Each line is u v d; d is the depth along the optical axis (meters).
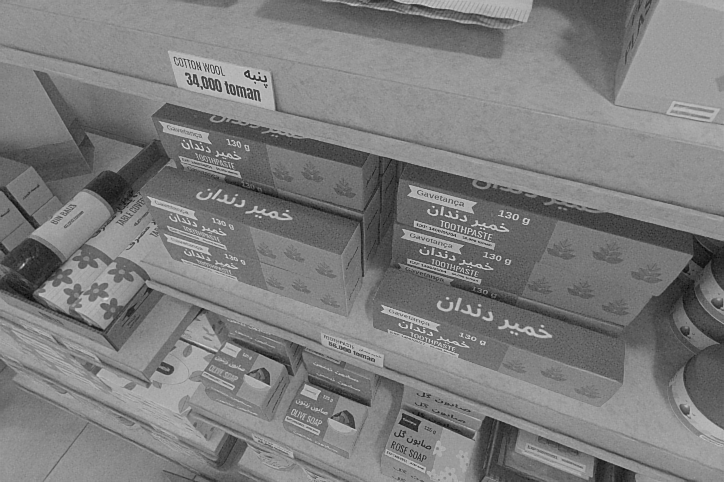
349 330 0.404
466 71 0.206
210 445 0.870
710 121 0.178
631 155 0.182
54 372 0.970
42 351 0.852
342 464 0.566
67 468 1.356
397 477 0.538
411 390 0.509
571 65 0.208
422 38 0.227
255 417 0.605
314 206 0.386
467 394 0.389
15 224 0.674
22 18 0.263
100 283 0.605
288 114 0.230
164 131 0.389
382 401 0.615
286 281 0.403
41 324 0.643
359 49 0.221
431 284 0.379
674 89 0.174
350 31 0.233
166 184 0.395
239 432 0.624
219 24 0.241
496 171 0.204
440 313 0.361
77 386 0.949
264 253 0.382
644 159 0.181
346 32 0.232
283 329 0.441
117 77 0.257
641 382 0.369
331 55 0.218
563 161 0.195
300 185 0.374
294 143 0.354
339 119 0.226
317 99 0.222
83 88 0.879
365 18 0.242
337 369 0.551
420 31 0.232
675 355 0.384
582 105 0.188
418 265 0.388
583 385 0.341
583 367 0.330
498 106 0.189
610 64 0.208
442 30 0.232
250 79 0.227
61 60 0.269
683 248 0.281
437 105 0.199
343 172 0.345
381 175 0.397
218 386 0.567
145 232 0.662
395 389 0.626
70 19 0.248
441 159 0.211
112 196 0.673
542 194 0.203
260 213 0.371
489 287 0.376
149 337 0.627
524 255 0.333
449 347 0.377
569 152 0.191
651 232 0.290
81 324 0.591
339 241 0.350
